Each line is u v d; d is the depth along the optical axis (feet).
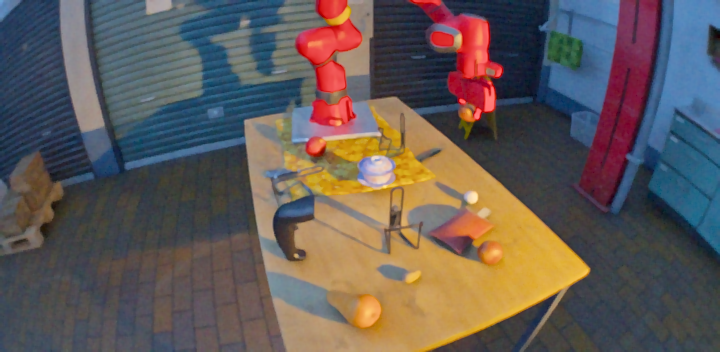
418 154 3.872
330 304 2.199
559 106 12.054
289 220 2.243
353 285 2.345
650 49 4.763
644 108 5.588
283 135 4.264
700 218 5.432
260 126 4.518
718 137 4.606
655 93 5.104
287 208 2.256
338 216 2.978
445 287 2.322
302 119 4.550
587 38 9.774
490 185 3.369
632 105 5.653
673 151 6.126
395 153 3.880
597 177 7.059
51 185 6.743
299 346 1.905
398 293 2.286
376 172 3.121
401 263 2.525
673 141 6.072
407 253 2.612
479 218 2.772
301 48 3.697
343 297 2.080
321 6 3.498
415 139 4.175
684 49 6.121
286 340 1.936
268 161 3.744
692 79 6.192
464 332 2.001
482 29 2.849
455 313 2.127
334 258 2.563
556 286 2.254
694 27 5.405
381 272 2.450
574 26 10.136
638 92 5.397
